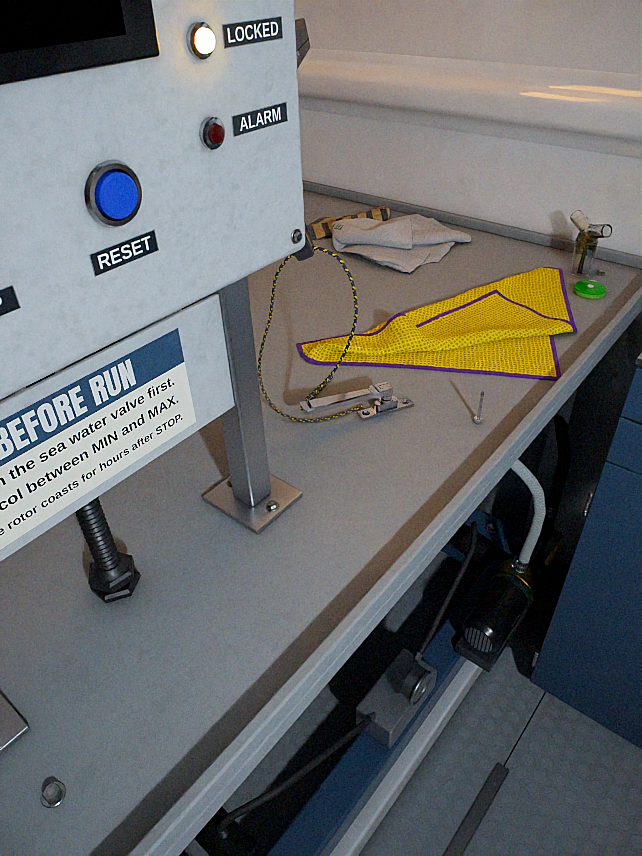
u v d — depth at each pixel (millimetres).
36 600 560
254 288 1054
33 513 429
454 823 1169
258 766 1265
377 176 1331
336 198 1411
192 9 326
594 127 979
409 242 1129
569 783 1217
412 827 1166
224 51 352
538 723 1315
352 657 1454
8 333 315
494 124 1110
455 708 1324
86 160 313
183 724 466
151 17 306
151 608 550
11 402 385
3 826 413
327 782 1087
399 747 1157
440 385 809
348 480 673
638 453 890
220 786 425
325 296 1022
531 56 1020
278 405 786
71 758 448
